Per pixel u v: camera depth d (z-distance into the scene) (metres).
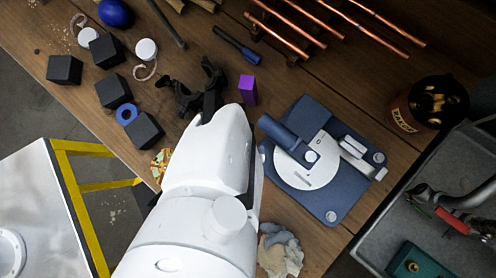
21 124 1.547
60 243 0.448
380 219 0.462
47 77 0.453
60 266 0.443
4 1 0.525
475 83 0.377
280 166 0.362
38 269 0.449
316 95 0.410
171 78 0.450
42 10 0.508
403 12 0.374
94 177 1.437
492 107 0.436
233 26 0.444
